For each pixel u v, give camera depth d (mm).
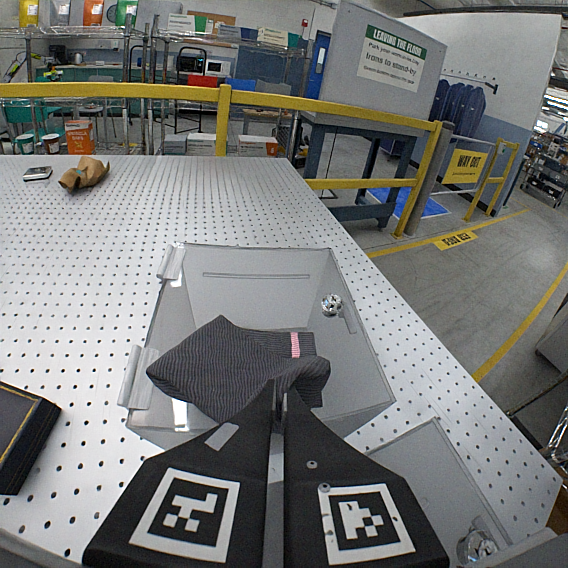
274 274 255
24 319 209
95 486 98
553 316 1227
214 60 3941
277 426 80
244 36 1110
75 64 2852
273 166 1051
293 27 4619
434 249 1907
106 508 86
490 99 2780
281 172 1009
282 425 66
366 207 1794
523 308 1315
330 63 1210
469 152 1983
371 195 2677
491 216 2775
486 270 1712
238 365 147
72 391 169
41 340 200
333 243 644
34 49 2319
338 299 229
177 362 128
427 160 1728
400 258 1731
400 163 1803
